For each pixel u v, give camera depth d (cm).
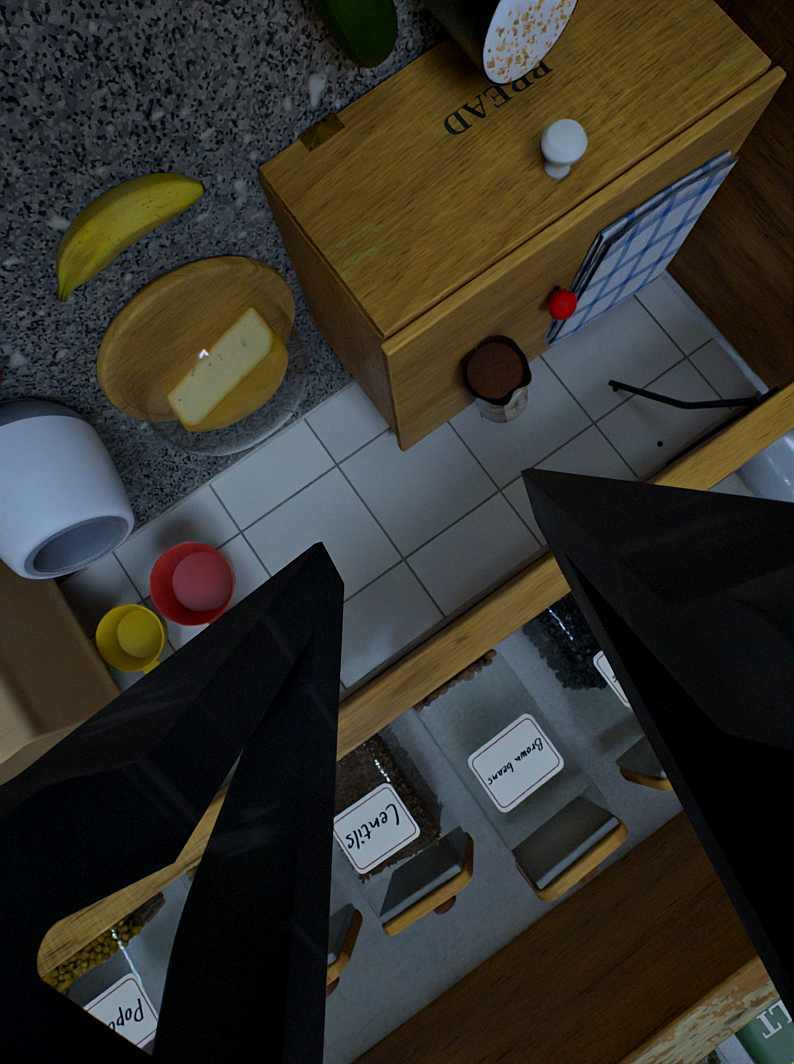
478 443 74.2
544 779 50.5
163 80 37.7
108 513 52.1
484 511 72.9
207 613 68.8
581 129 42.3
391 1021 65.7
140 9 33.7
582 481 8.1
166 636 66.6
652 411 73.9
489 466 73.7
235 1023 6.5
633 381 74.5
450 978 66.1
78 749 6.2
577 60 46.5
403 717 70.4
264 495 74.4
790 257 60.8
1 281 42.5
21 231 40.3
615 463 73.1
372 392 65.7
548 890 48.8
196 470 73.7
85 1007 50.5
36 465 49.2
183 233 48.7
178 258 50.6
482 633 47.9
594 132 45.6
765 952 5.6
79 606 73.4
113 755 5.8
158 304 51.2
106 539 58.0
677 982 46.2
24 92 33.6
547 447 73.8
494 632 47.8
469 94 46.7
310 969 7.0
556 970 56.7
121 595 73.4
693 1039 43.0
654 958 50.0
